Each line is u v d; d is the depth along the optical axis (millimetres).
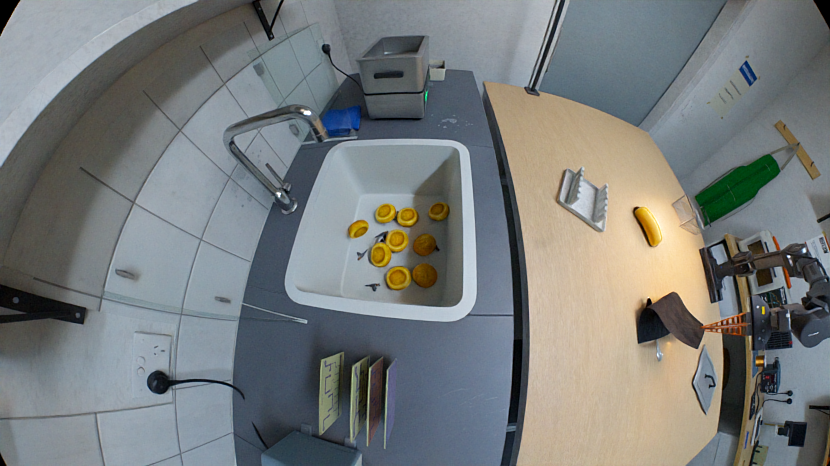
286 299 360
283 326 338
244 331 332
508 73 729
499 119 565
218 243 298
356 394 226
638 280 342
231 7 127
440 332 329
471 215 408
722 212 465
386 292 579
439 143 495
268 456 155
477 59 693
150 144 123
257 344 323
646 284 335
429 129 525
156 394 108
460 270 392
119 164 80
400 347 322
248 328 335
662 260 352
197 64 147
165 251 179
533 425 258
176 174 185
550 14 400
